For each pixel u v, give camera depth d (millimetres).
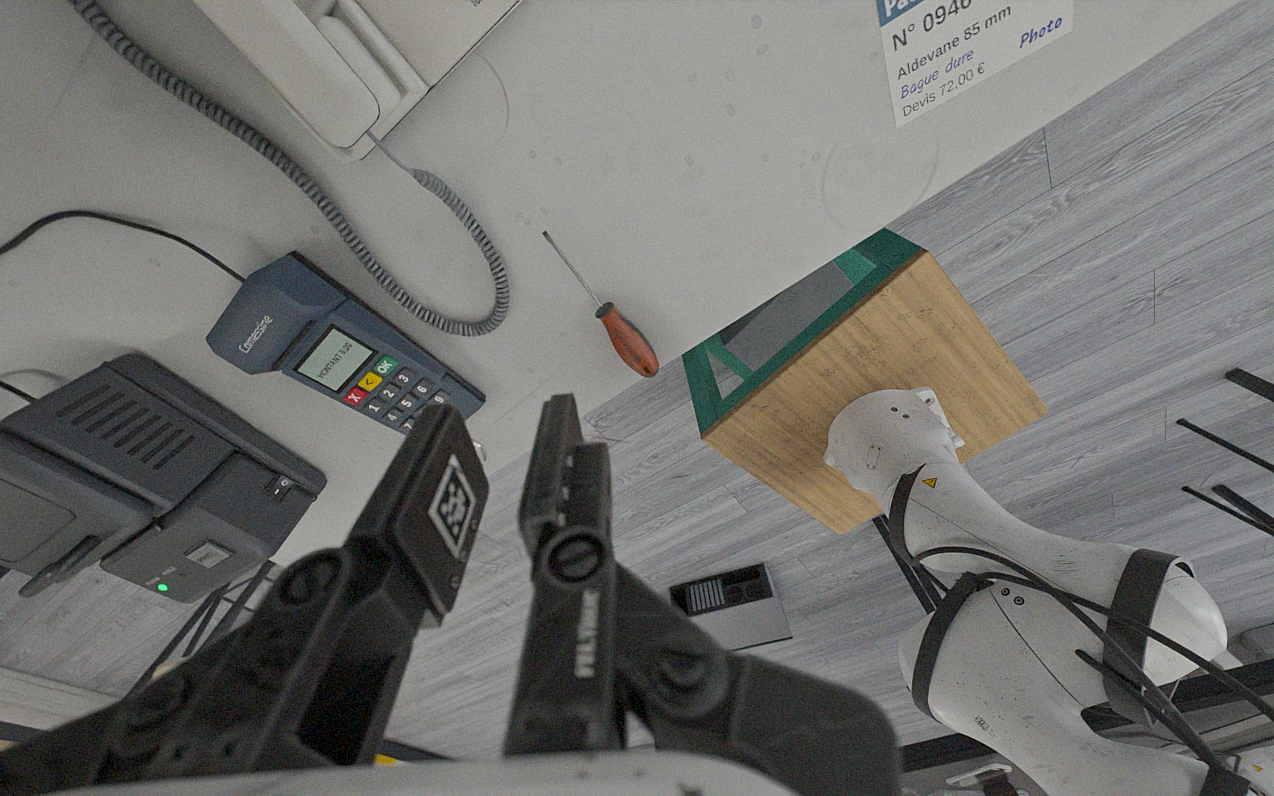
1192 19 270
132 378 359
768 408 665
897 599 2066
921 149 307
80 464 315
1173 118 941
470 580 1861
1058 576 396
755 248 343
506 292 350
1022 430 1459
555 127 292
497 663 2313
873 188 321
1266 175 1015
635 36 266
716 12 261
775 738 55
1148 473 1605
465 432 109
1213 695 984
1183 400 1406
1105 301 1190
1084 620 358
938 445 578
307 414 423
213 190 307
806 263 352
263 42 215
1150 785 305
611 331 359
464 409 403
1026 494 1651
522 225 328
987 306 1188
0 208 309
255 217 318
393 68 245
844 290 881
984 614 425
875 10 262
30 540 328
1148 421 1454
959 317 585
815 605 2074
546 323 375
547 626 61
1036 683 381
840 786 51
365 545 75
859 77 281
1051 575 400
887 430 608
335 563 75
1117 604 360
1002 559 421
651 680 59
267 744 53
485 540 1706
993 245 1090
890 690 2693
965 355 621
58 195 306
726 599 1802
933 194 325
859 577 1946
